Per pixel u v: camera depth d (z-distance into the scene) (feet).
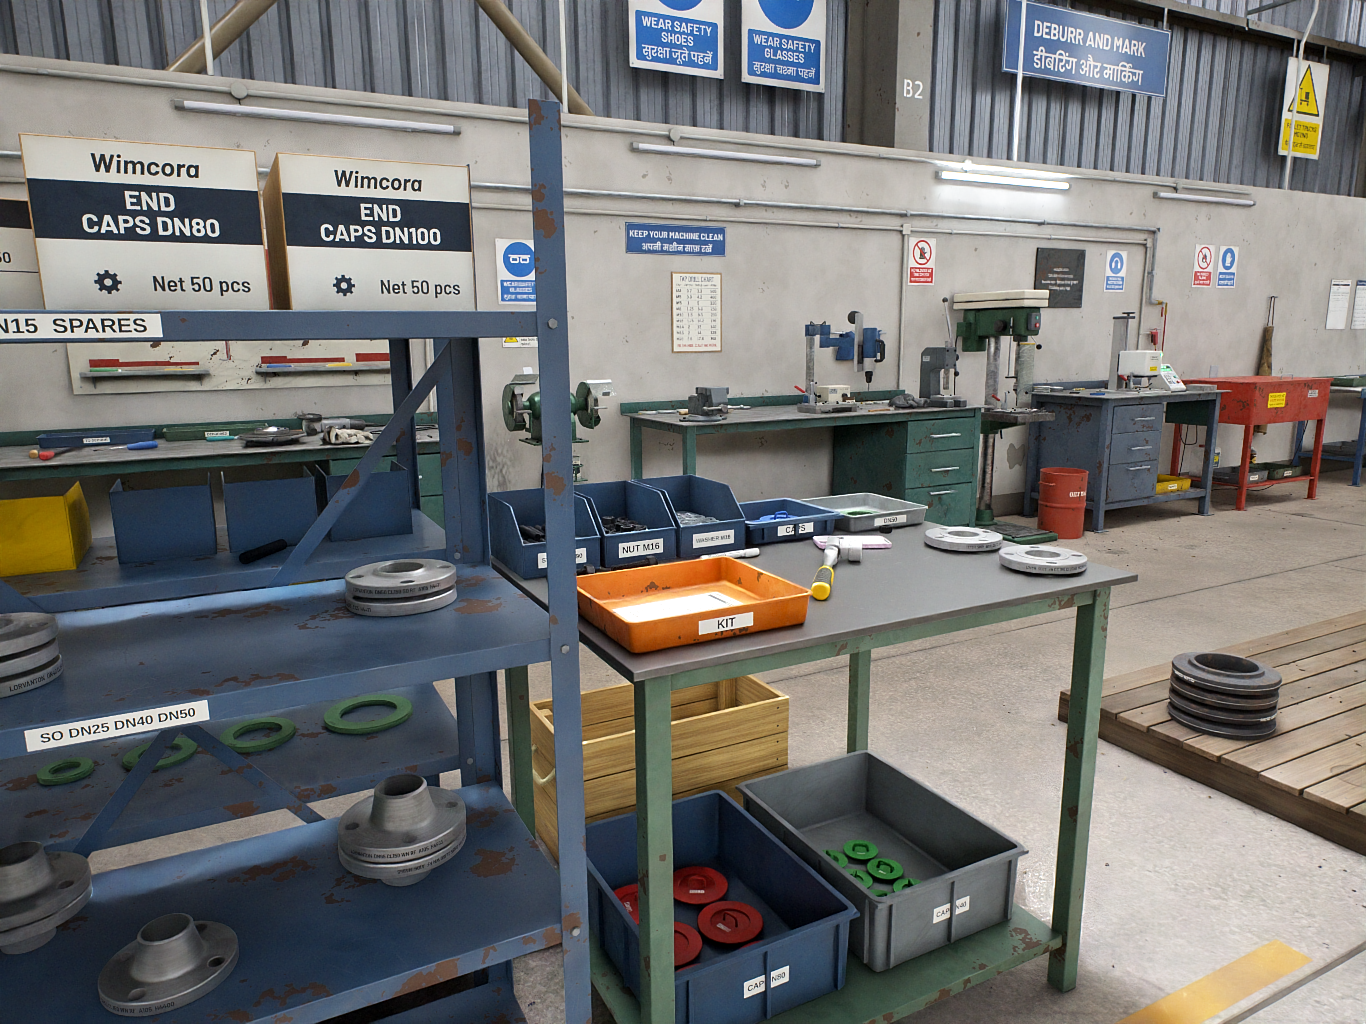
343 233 3.319
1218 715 8.633
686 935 5.712
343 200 3.300
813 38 18.507
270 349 13.351
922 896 5.486
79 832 4.705
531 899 4.099
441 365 4.690
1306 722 8.974
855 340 15.766
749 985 4.965
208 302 3.159
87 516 5.471
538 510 6.093
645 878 4.204
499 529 5.691
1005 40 20.784
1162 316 22.042
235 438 12.544
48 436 12.159
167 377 12.809
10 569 4.756
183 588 4.679
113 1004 3.412
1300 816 7.720
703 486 6.423
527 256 14.902
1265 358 24.263
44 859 3.813
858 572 5.391
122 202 2.996
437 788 4.507
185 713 3.092
